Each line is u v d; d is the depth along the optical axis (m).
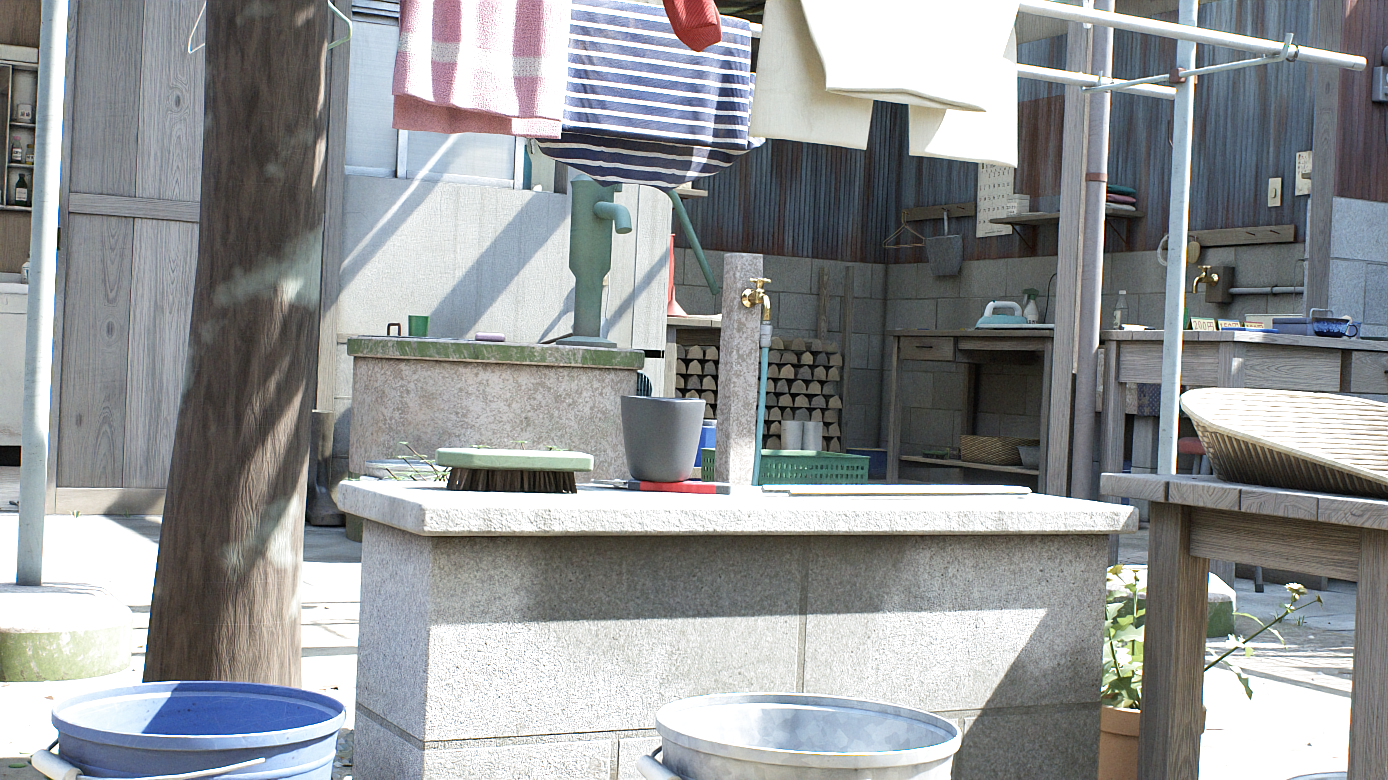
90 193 5.610
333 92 5.955
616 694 1.681
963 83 3.471
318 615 3.729
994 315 8.696
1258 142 7.722
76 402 5.609
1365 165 5.786
